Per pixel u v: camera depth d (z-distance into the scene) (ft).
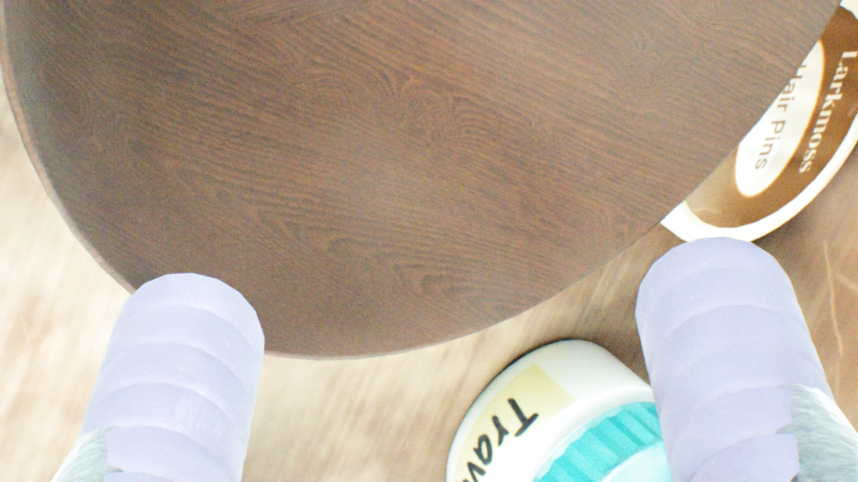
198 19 1.058
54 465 1.184
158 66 1.019
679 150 1.138
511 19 1.155
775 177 1.348
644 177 1.136
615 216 1.128
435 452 1.401
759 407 0.456
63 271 1.110
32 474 1.178
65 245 1.101
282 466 1.310
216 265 0.998
